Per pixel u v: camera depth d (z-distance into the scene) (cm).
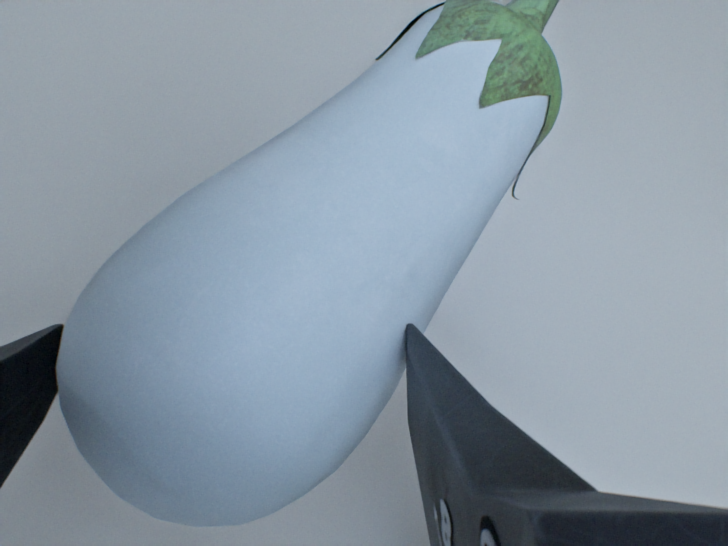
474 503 6.5
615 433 17.6
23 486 17.6
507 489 6.8
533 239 17.9
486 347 17.7
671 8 18.2
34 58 18.2
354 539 17.5
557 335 17.7
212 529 17.5
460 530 7.4
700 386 17.6
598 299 17.8
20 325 17.8
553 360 17.7
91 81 18.1
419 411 10.0
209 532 17.5
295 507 17.5
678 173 17.9
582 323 17.7
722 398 17.6
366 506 17.5
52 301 17.8
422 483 10.2
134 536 17.5
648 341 17.7
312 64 18.1
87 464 17.6
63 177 18.0
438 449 8.5
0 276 17.9
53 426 17.7
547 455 7.4
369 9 18.2
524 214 17.9
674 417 17.6
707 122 18.0
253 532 17.5
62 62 18.2
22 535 17.5
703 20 18.1
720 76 18.1
